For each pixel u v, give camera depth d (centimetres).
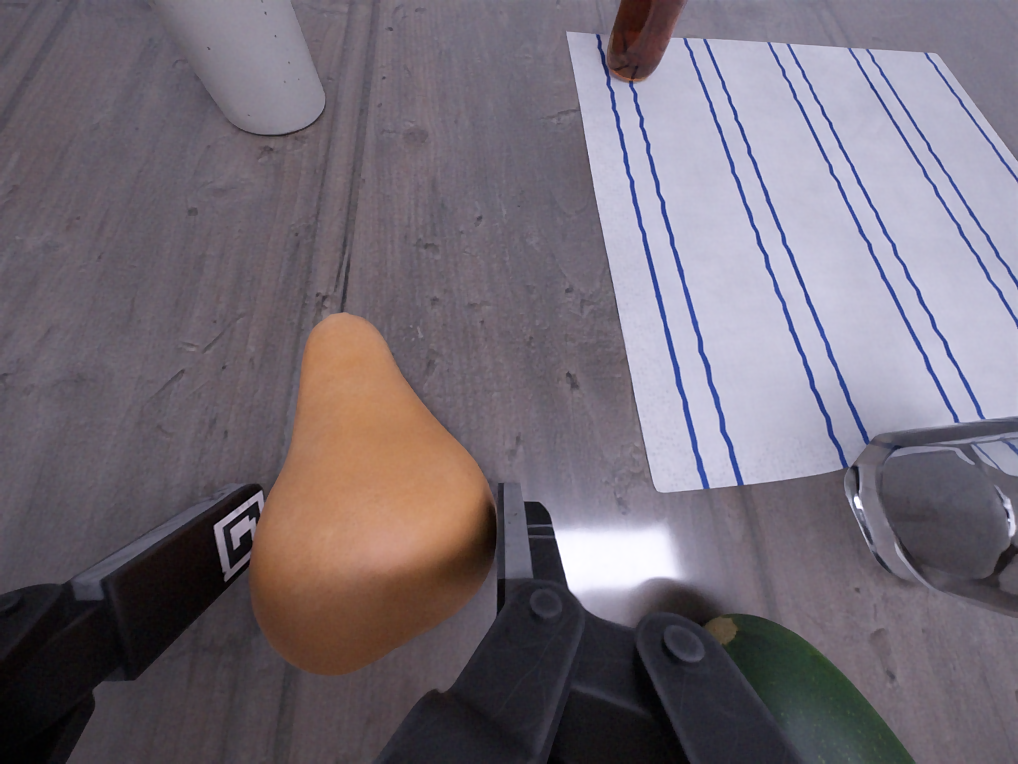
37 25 20.0
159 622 6.6
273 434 13.7
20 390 13.5
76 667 5.5
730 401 15.9
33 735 5.1
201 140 18.3
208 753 10.5
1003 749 12.4
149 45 20.3
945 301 19.0
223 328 15.0
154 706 10.8
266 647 11.5
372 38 22.3
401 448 8.4
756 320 17.5
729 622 10.7
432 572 7.2
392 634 7.1
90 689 5.7
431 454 8.6
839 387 16.6
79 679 5.5
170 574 6.8
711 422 15.5
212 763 10.5
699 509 14.2
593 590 12.9
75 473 12.7
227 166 17.9
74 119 18.0
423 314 16.1
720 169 21.0
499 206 18.6
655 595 13.0
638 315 17.0
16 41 19.4
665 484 14.4
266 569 7.1
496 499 13.7
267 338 15.0
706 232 19.2
